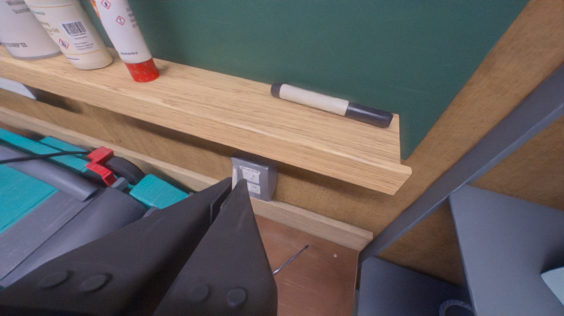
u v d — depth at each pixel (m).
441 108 0.210
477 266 0.206
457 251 0.412
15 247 0.346
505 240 0.227
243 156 0.359
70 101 0.506
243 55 0.242
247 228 0.073
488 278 0.200
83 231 0.379
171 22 0.242
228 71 0.265
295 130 0.200
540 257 0.216
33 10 0.206
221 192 0.106
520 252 0.219
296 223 0.527
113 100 0.212
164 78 0.252
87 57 0.244
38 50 0.261
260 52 0.232
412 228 0.407
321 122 0.210
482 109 0.216
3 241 0.344
